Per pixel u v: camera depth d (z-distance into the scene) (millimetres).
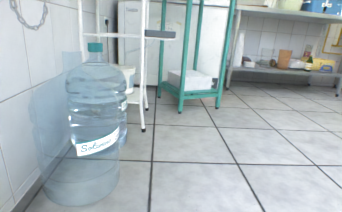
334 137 1325
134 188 787
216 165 962
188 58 2028
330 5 2244
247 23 2580
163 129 1277
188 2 1277
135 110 1540
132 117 1416
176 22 1910
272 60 2392
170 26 1920
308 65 2240
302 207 746
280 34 2640
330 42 2698
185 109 1631
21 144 691
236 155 1054
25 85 699
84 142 588
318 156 1091
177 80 1616
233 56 2140
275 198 783
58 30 911
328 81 2884
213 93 1621
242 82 2723
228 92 2200
